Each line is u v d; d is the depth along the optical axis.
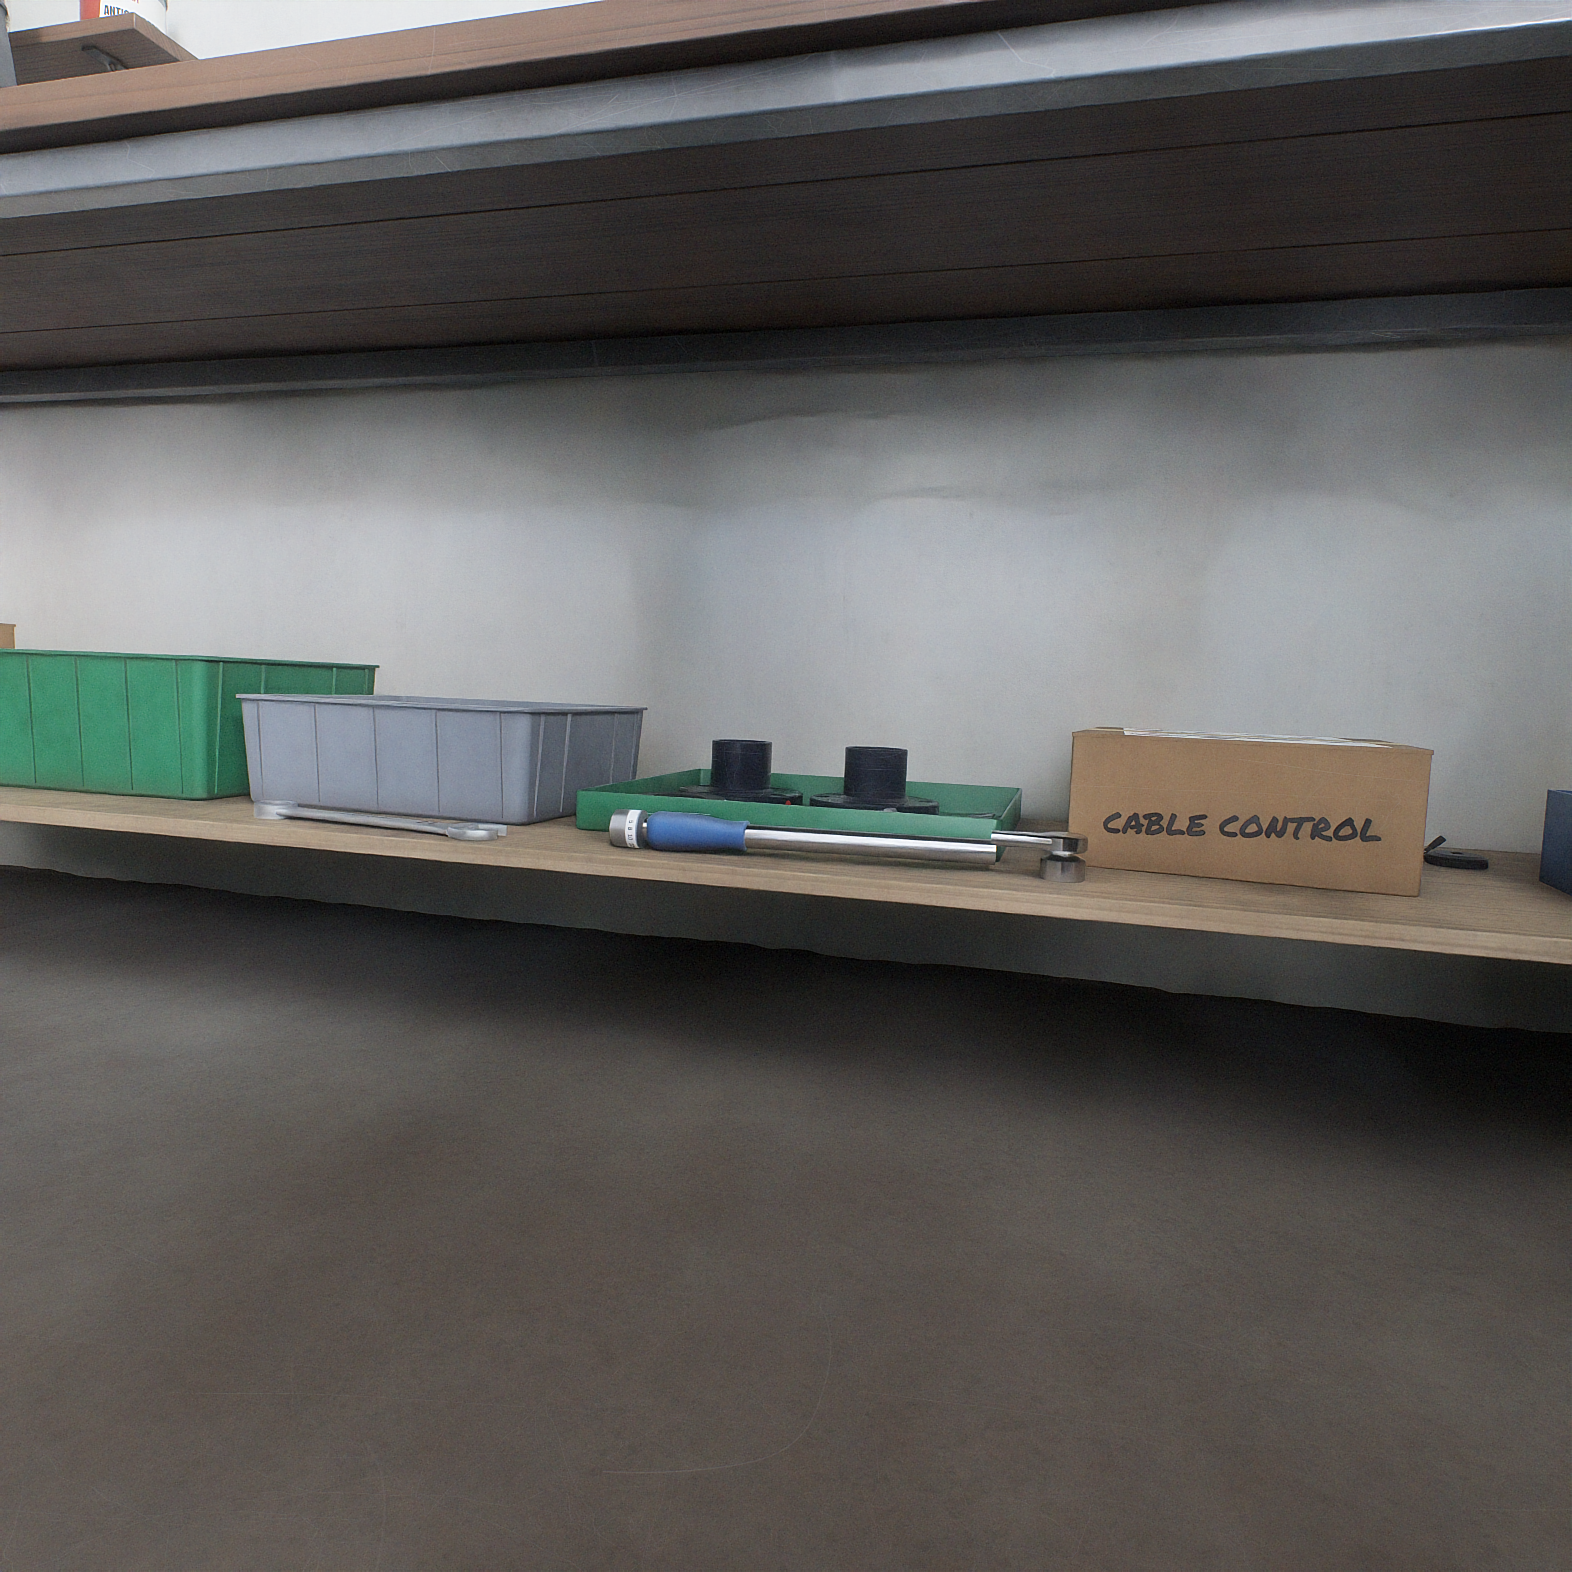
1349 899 0.838
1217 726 1.299
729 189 0.959
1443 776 1.237
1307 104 0.788
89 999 1.145
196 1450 0.493
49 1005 1.120
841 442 1.400
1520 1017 1.232
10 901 1.593
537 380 1.511
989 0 0.685
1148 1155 0.856
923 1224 0.730
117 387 1.601
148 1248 0.662
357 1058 1.001
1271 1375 0.580
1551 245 1.006
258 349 1.494
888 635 1.401
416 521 1.579
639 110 0.782
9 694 1.204
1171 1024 1.209
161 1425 0.508
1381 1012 1.271
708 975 1.337
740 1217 0.729
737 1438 0.515
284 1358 0.561
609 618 1.506
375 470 1.592
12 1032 1.034
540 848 0.933
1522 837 1.220
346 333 1.408
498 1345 0.579
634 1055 1.039
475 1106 0.900
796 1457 0.503
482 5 1.496
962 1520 0.469
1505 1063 1.118
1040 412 1.331
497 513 1.542
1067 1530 0.466
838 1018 1.182
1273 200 0.938
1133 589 1.315
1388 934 0.748
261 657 1.669
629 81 0.783
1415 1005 1.261
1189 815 0.914
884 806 1.168
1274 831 0.890
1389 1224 0.756
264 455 1.643
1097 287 1.151
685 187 0.958
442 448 1.559
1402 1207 0.783
